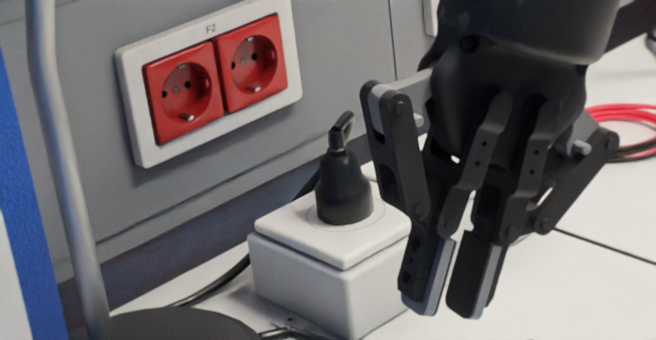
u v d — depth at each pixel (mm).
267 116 926
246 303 857
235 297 866
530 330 792
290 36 910
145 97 840
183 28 849
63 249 838
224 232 1021
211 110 875
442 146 590
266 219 839
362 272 789
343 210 814
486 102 571
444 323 809
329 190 815
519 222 605
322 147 973
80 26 806
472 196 849
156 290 886
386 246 805
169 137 857
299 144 954
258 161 931
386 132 563
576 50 559
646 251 859
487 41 568
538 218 610
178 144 867
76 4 800
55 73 712
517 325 799
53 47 703
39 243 428
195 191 899
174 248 991
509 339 786
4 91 406
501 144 589
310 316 822
